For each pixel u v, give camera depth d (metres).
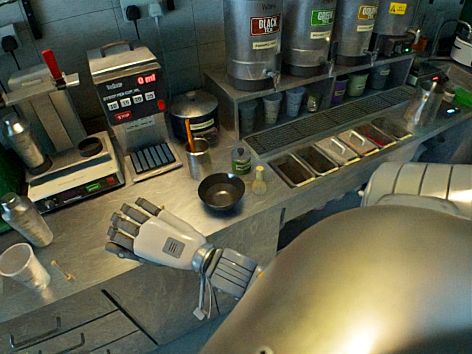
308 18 0.953
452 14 1.858
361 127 1.202
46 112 0.811
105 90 0.714
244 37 0.894
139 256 0.582
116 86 0.722
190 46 1.128
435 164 0.258
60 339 0.813
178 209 0.874
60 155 0.893
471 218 0.204
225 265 0.527
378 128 1.180
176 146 1.116
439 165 0.253
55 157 0.886
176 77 1.184
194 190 0.933
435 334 0.079
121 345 1.041
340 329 0.089
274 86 0.963
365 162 1.023
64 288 0.679
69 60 0.932
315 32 0.987
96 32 0.922
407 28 1.186
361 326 0.088
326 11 0.942
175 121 1.034
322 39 1.015
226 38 0.949
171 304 1.017
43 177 0.872
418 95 1.144
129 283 0.804
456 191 0.219
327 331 0.090
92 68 0.737
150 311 0.974
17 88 0.743
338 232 0.135
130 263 0.736
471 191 0.211
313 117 1.215
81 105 1.054
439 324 0.081
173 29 1.051
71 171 0.891
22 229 0.688
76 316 0.778
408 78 1.498
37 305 0.641
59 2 0.804
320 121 1.190
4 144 0.979
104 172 0.883
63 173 0.884
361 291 0.099
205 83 1.217
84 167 0.904
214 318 1.329
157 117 1.004
